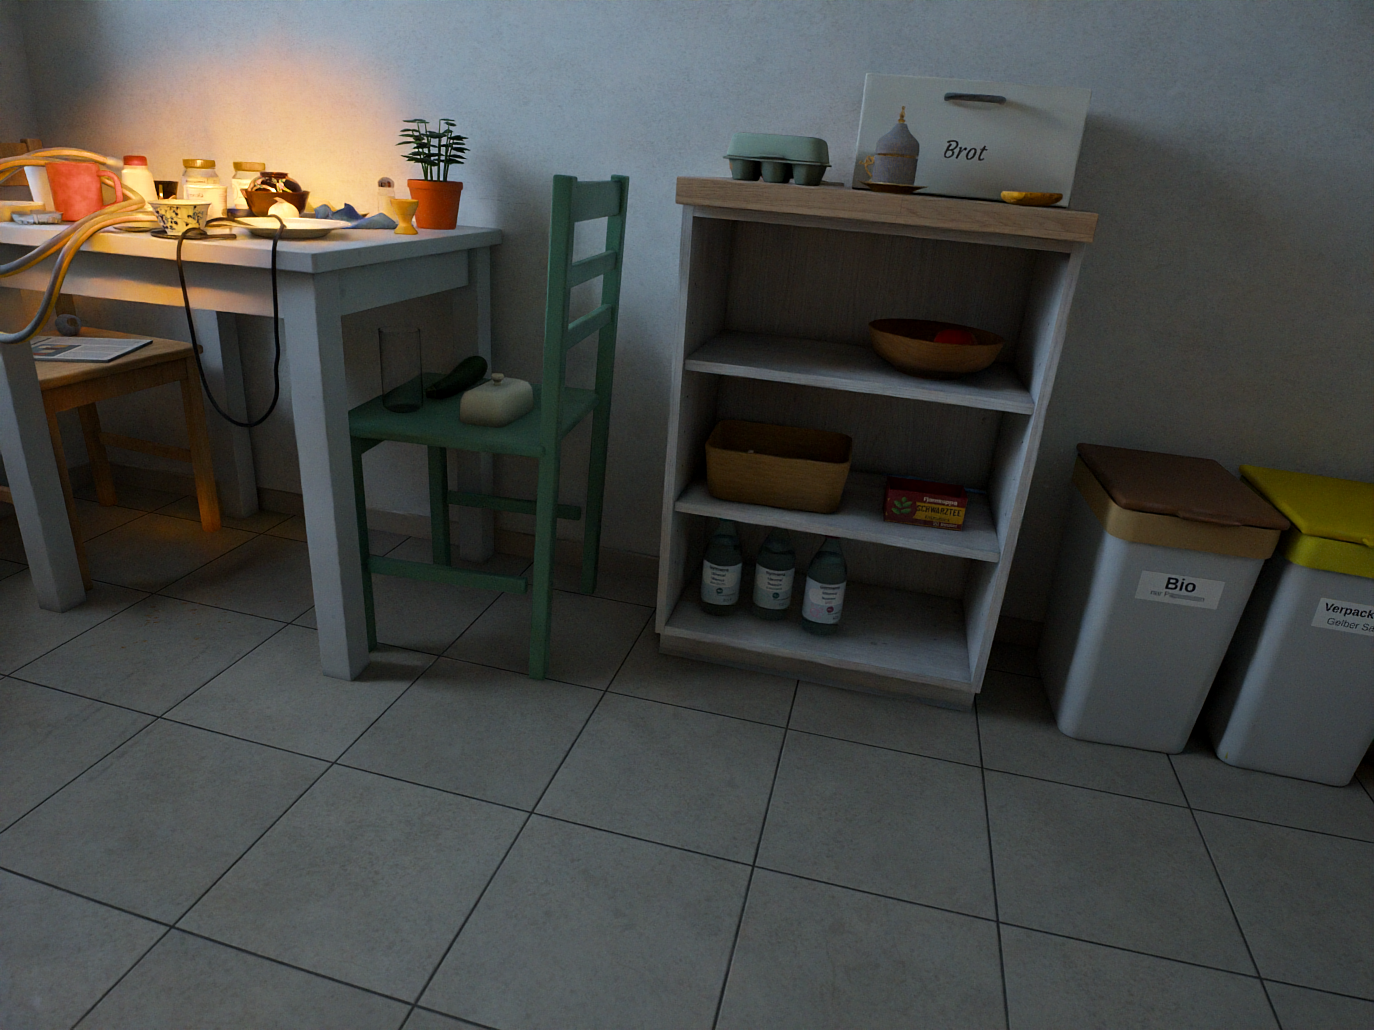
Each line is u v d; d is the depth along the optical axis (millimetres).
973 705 1589
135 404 2174
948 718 1544
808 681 1625
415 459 2025
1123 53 1399
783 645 1572
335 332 1313
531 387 1561
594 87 1625
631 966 1019
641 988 992
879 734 1486
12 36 1851
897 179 1234
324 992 953
